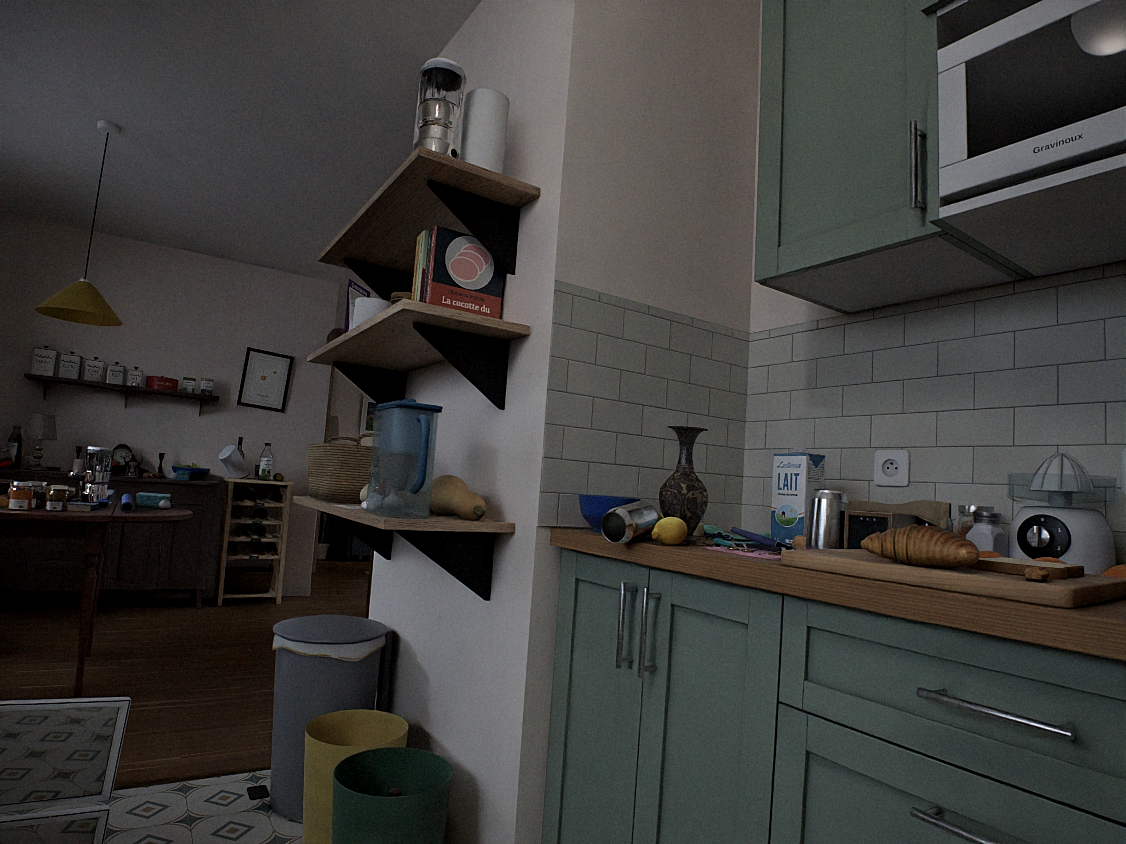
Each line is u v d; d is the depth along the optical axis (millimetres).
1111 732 611
